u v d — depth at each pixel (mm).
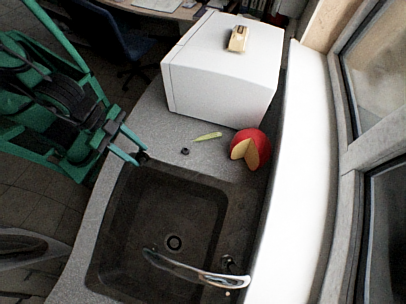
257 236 587
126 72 1819
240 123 671
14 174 1376
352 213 334
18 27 1995
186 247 729
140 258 687
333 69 598
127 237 703
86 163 728
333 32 588
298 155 473
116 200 587
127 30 1885
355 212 332
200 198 800
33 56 745
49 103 284
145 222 739
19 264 726
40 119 480
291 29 993
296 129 500
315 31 607
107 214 566
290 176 450
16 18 2042
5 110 419
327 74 628
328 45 641
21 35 684
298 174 455
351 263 296
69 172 716
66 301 454
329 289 308
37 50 735
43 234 1244
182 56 485
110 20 1029
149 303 494
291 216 418
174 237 735
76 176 716
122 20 1756
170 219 757
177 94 601
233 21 600
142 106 723
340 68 586
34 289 608
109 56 1338
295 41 688
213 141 704
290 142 483
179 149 678
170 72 506
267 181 677
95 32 1140
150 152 661
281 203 425
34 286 623
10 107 421
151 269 678
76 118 329
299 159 469
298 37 729
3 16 2019
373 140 312
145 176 724
